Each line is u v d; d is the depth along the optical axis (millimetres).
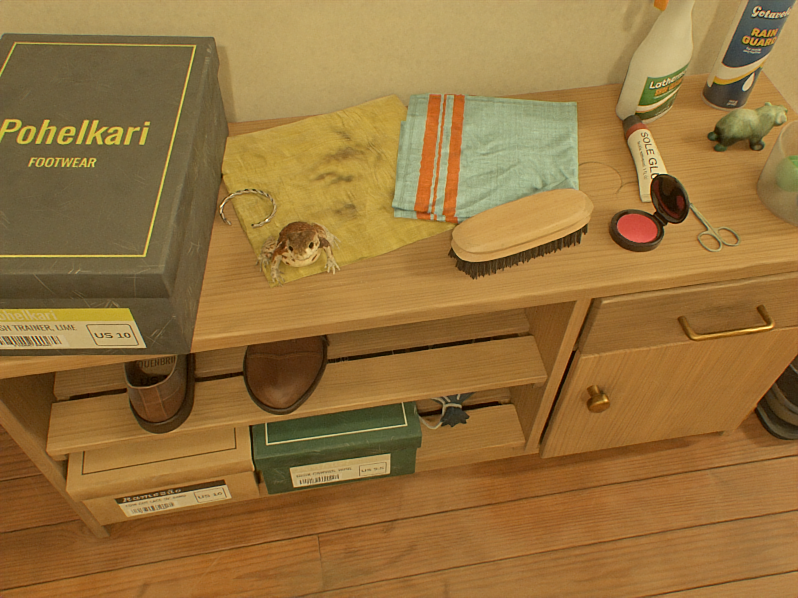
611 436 1082
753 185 874
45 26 837
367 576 1052
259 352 912
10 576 1047
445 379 940
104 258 620
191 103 746
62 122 724
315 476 1011
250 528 1091
